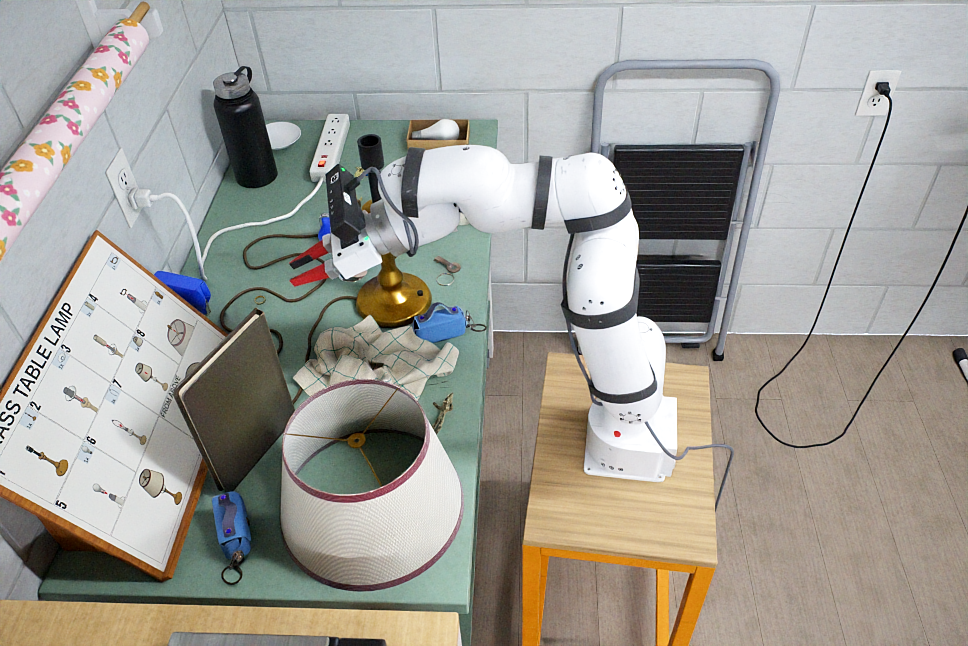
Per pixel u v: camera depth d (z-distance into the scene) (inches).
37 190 37.35
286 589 44.28
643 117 77.05
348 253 42.49
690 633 54.89
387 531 42.04
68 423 43.14
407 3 70.13
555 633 72.74
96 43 49.90
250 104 64.83
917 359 93.54
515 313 96.46
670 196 79.90
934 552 77.00
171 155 61.18
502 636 72.70
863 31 70.17
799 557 77.07
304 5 70.65
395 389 45.36
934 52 71.25
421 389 53.36
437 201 39.83
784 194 82.65
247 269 62.48
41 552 45.30
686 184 78.92
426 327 55.13
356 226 40.25
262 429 49.35
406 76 75.06
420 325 55.15
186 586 44.58
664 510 50.51
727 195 79.54
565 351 96.05
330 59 74.17
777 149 78.92
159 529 45.48
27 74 43.62
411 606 43.80
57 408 42.92
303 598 43.90
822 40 70.90
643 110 76.52
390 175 40.44
